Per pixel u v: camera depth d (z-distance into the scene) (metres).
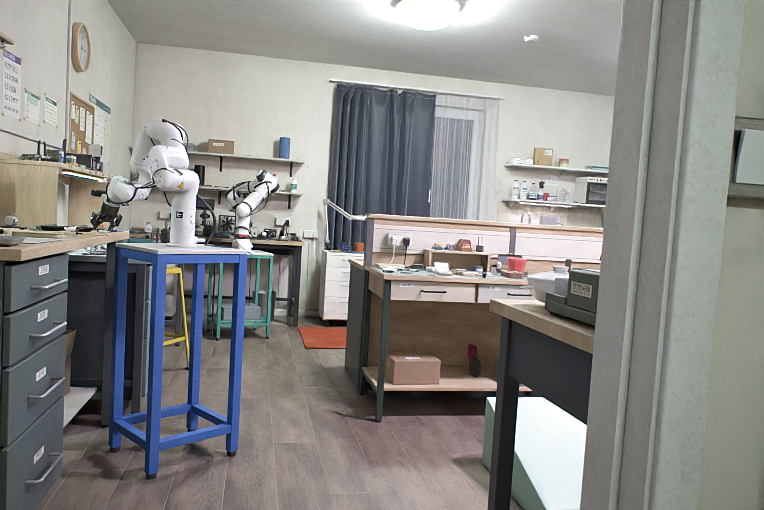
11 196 2.701
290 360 4.224
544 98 6.465
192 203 2.428
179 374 3.698
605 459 0.710
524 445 2.314
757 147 0.633
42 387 1.790
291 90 5.931
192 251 2.296
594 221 6.679
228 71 5.800
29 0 3.026
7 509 1.567
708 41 0.617
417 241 3.545
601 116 6.613
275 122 5.923
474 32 4.732
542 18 4.325
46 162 2.717
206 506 2.079
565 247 3.738
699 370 0.642
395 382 3.136
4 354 1.531
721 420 0.668
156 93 5.685
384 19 4.556
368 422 3.037
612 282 0.733
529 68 5.695
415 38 4.981
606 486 0.705
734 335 0.664
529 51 5.149
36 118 3.195
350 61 5.842
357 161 6.001
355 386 3.672
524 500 2.179
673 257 0.638
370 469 2.470
